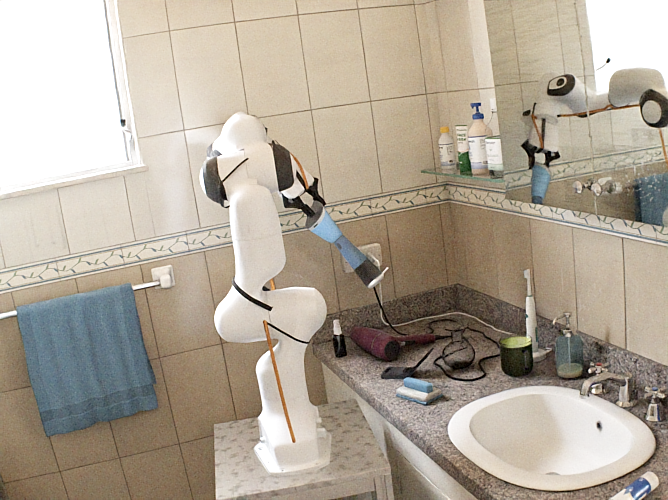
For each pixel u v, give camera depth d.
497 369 1.981
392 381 2.010
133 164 2.180
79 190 2.091
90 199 2.106
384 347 2.134
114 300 2.097
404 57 2.368
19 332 2.093
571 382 1.818
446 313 2.529
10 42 2.013
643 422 1.541
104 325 2.098
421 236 2.496
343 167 2.360
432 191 2.481
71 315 2.061
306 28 2.241
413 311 2.510
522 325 2.176
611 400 1.678
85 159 2.161
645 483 1.250
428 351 2.197
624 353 1.733
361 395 2.027
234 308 1.628
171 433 2.310
